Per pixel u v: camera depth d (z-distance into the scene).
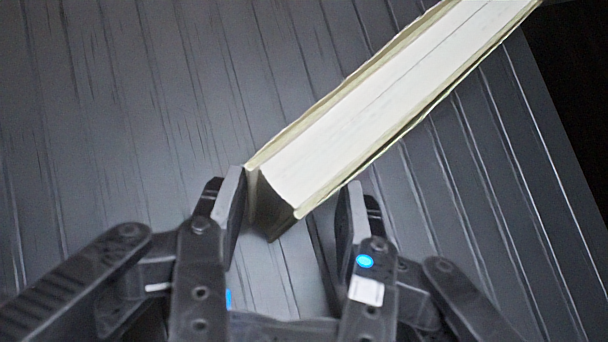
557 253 0.520
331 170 0.143
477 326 0.102
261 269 0.482
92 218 0.477
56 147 0.492
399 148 0.545
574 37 1.566
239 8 0.557
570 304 0.512
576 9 1.596
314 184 0.142
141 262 0.113
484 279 0.514
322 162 0.144
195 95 0.524
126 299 0.118
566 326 0.500
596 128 1.486
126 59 0.525
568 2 1.600
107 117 0.506
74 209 0.478
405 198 0.518
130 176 0.492
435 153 0.536
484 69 0.571
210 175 0.502
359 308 0.095
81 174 0.488
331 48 0.569
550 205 0.534
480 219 0.521
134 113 0.510
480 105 0.558
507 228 0.522
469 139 0.554
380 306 0.097
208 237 0.117
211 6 0.567
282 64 0.544
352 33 0.564
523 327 0.495
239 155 0.511
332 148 0.145
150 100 0.516
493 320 0.105
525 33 1.550
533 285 0.508
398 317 0.125
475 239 0.515
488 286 0.509
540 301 0.504
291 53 0.549
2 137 0.498
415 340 0.123
